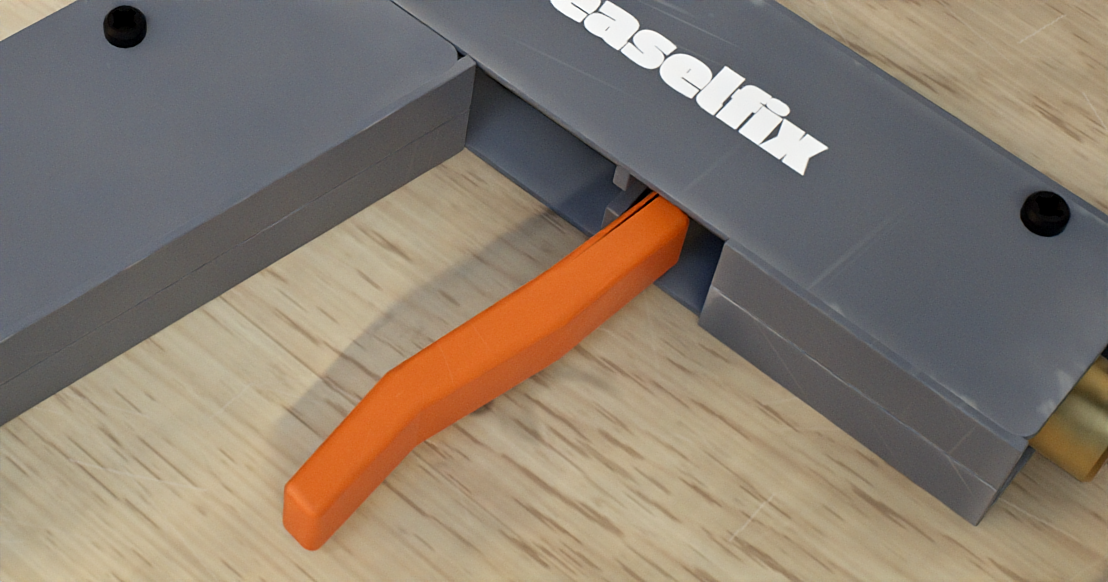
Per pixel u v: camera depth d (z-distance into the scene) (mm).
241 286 412
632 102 402
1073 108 435
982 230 386
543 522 385
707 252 414
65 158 395
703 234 416
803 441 394
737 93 402
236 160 395
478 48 409
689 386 400
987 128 432
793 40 409
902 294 379
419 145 416
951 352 372
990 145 396
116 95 403
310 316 409
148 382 401
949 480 381
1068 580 379
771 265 382
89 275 382
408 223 420
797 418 396
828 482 389
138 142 397
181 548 383
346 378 401
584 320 391
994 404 367
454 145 425
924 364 371
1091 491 388
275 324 408
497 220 420
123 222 388
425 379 377
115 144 397
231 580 379
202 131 398
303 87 404
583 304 386
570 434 395
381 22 412
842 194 390
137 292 391
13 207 389
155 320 403
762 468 391
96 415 397
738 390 400
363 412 374
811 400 396
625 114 400
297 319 408
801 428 395
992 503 385
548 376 401
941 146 396
